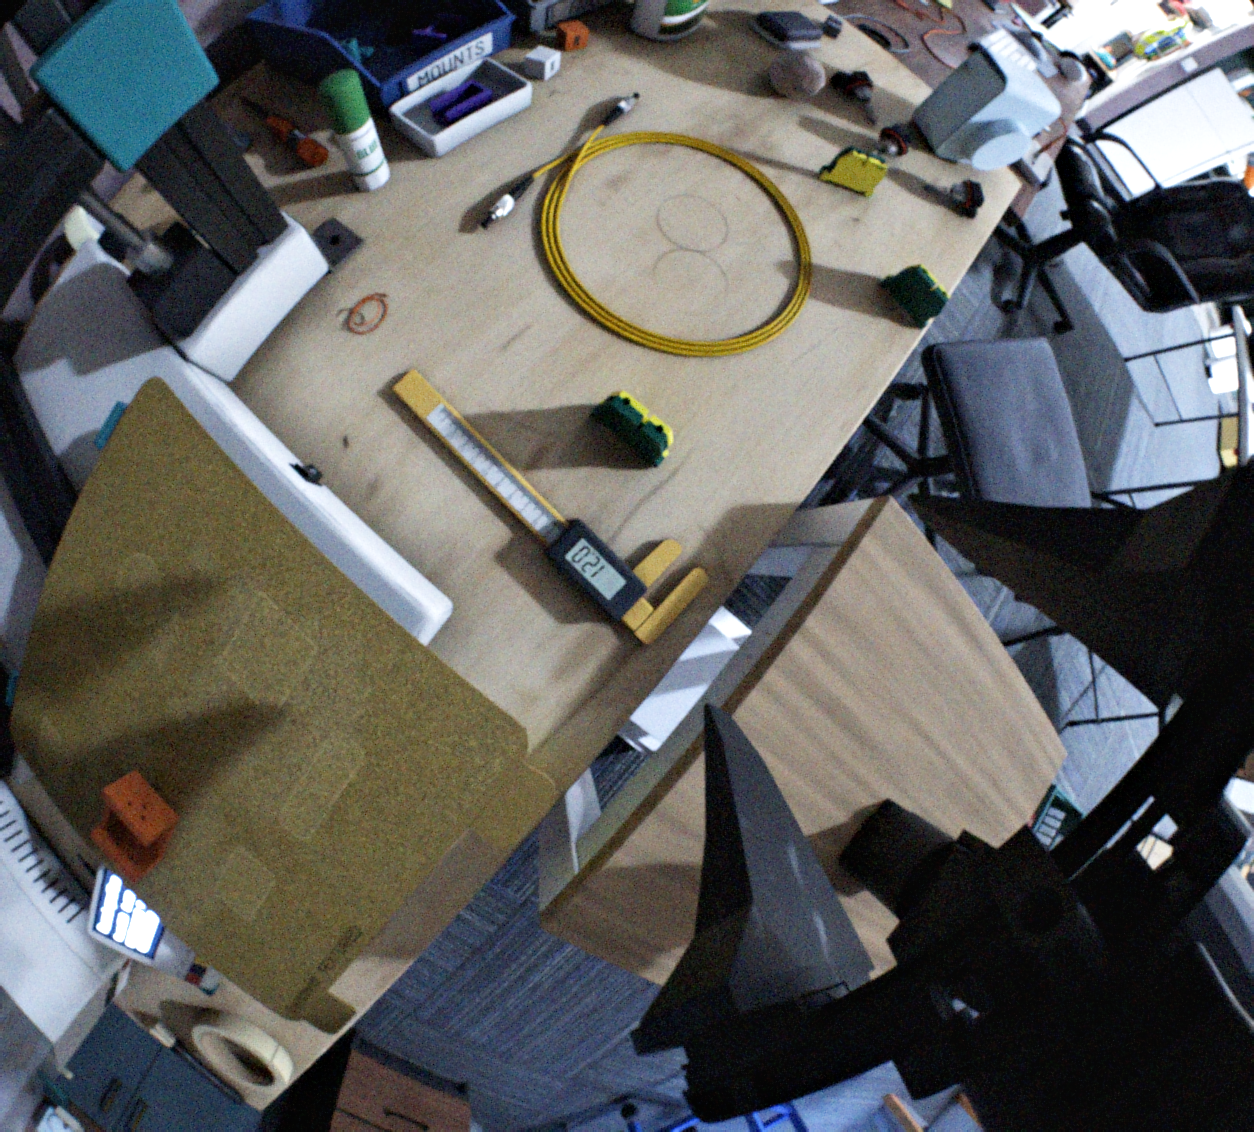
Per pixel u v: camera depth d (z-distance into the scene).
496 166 0.257
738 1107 0.066
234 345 0.203
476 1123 1.093
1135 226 0.858
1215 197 0.491
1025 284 1.227
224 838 0.158
